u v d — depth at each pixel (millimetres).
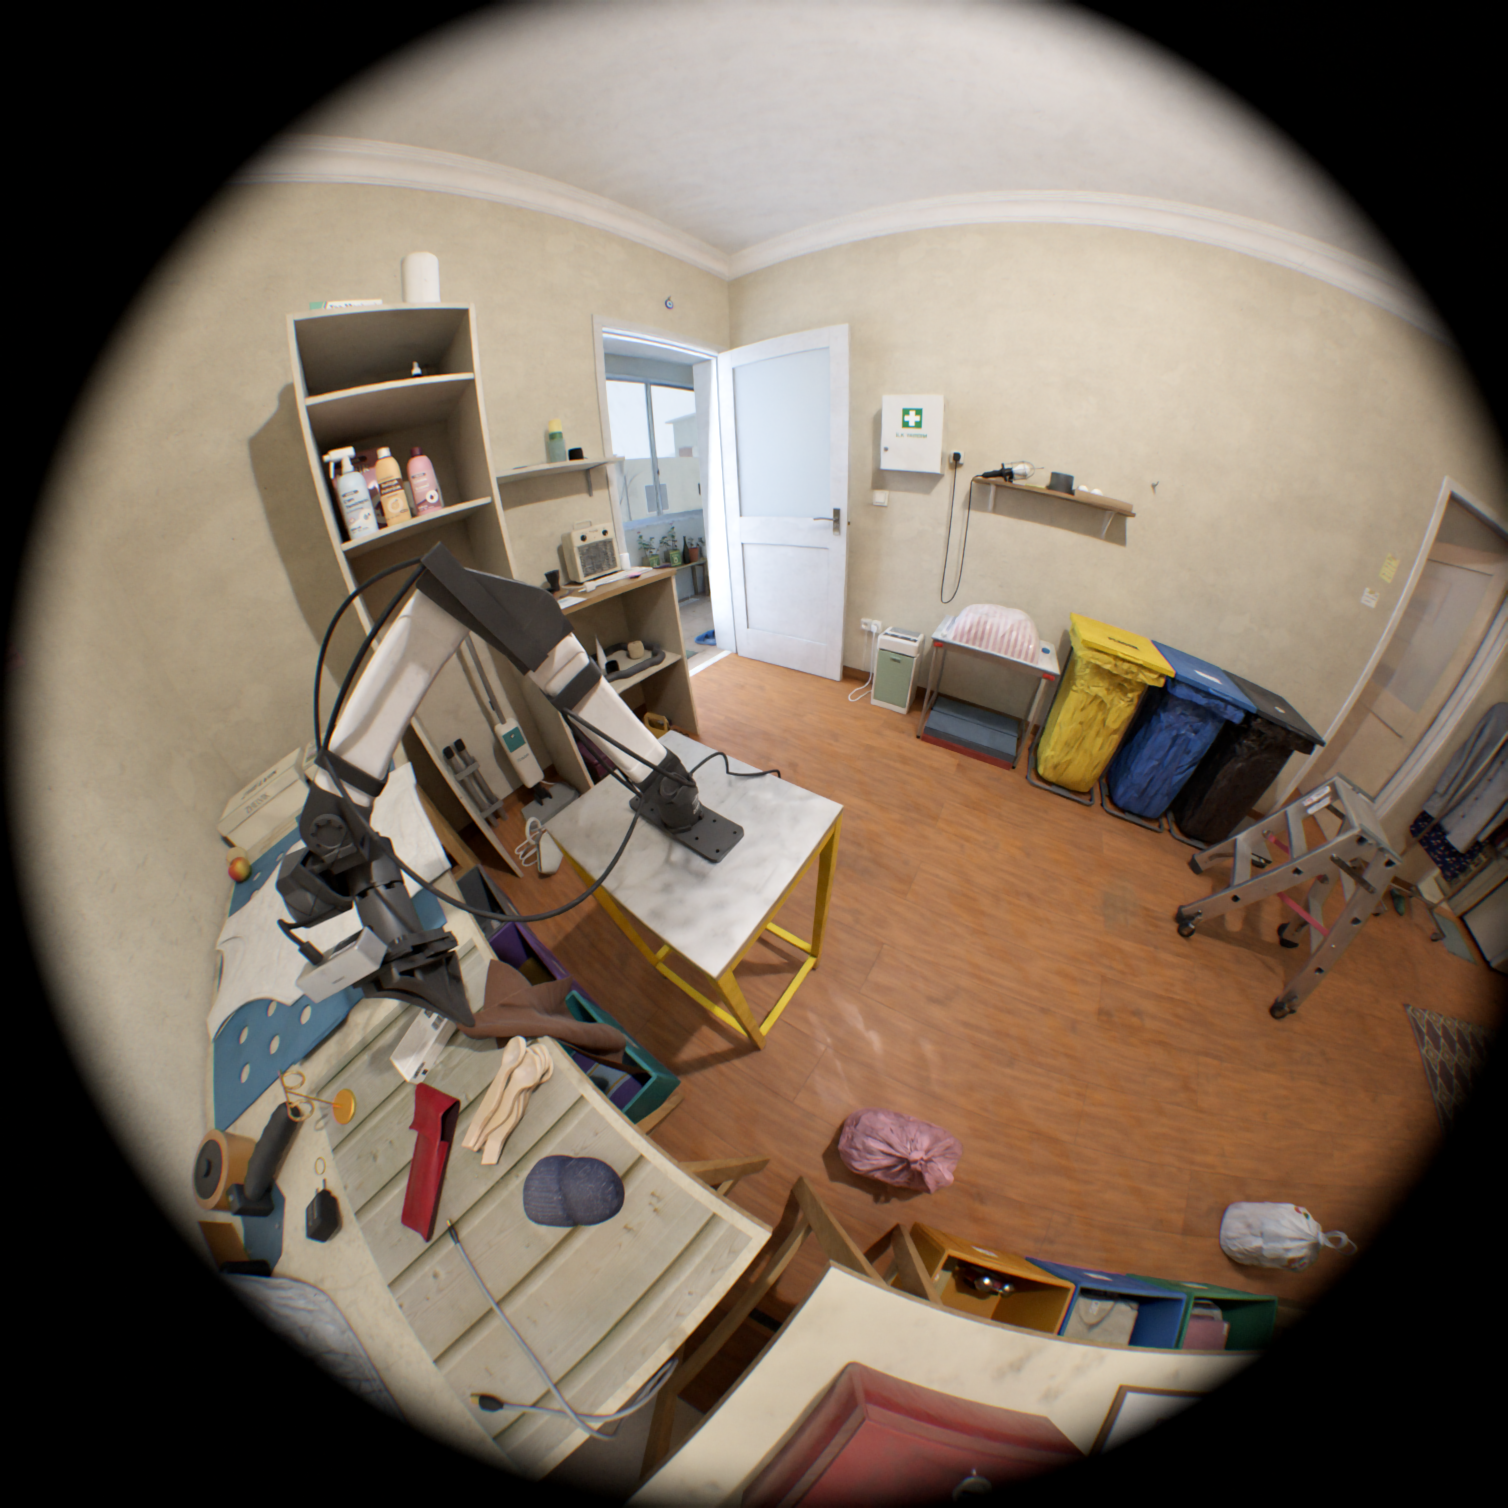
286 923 108
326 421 337
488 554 976
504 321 683
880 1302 91
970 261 765
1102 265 488
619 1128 223
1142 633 1307
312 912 152
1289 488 506
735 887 463
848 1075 754
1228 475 689
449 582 186
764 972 1018
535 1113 216
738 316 1422
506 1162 166
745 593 2484
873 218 752
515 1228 114
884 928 1121
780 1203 479
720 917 427
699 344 1409
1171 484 890
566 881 1259
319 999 110
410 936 197
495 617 224
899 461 1480
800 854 504
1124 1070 577
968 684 2055
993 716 1935
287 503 415
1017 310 829
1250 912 796
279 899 302
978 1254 261
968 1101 646
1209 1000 621
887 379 1345
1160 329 531
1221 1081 399
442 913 384
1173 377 624
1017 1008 835
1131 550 1164
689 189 570
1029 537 1442
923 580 1888
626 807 577
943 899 1188
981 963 978
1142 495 1005
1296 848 513
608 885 458
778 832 536
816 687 2407
